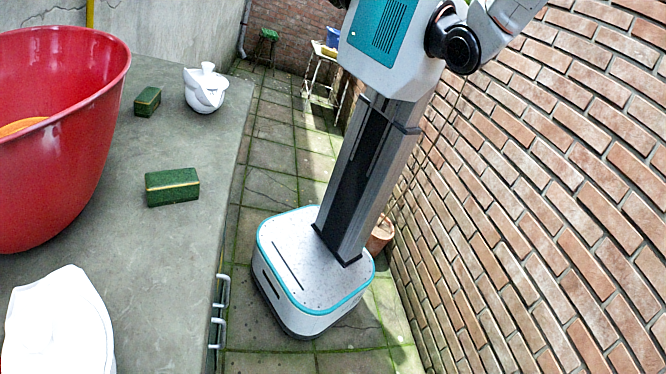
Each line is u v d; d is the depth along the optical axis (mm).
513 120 963
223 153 415
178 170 305
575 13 713
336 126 3031
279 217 1230
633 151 533
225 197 349
